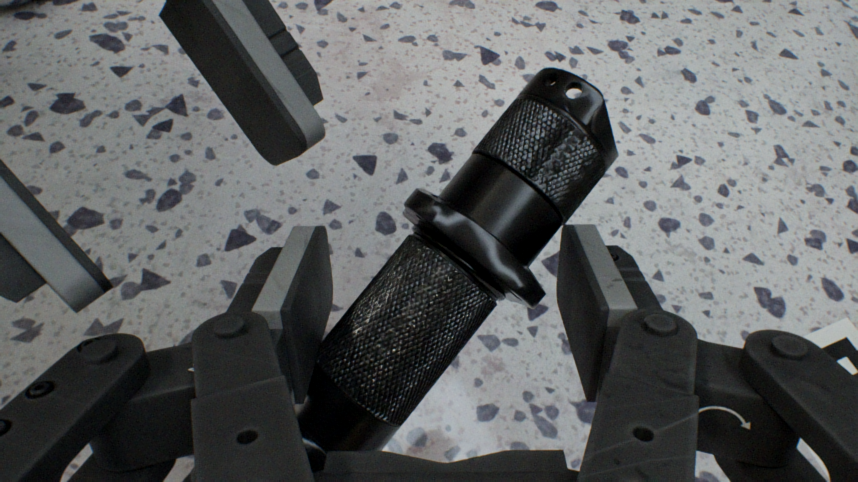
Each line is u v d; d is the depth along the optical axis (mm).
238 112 126
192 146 321
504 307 292
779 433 93
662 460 67
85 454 236
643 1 437
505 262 118
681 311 302
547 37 403
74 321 264
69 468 233
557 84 126
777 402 87
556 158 123
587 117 124
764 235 334
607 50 403
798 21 446
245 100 120
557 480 72
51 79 335
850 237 341
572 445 260
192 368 97
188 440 97
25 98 326
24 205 89
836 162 372
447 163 335
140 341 95
